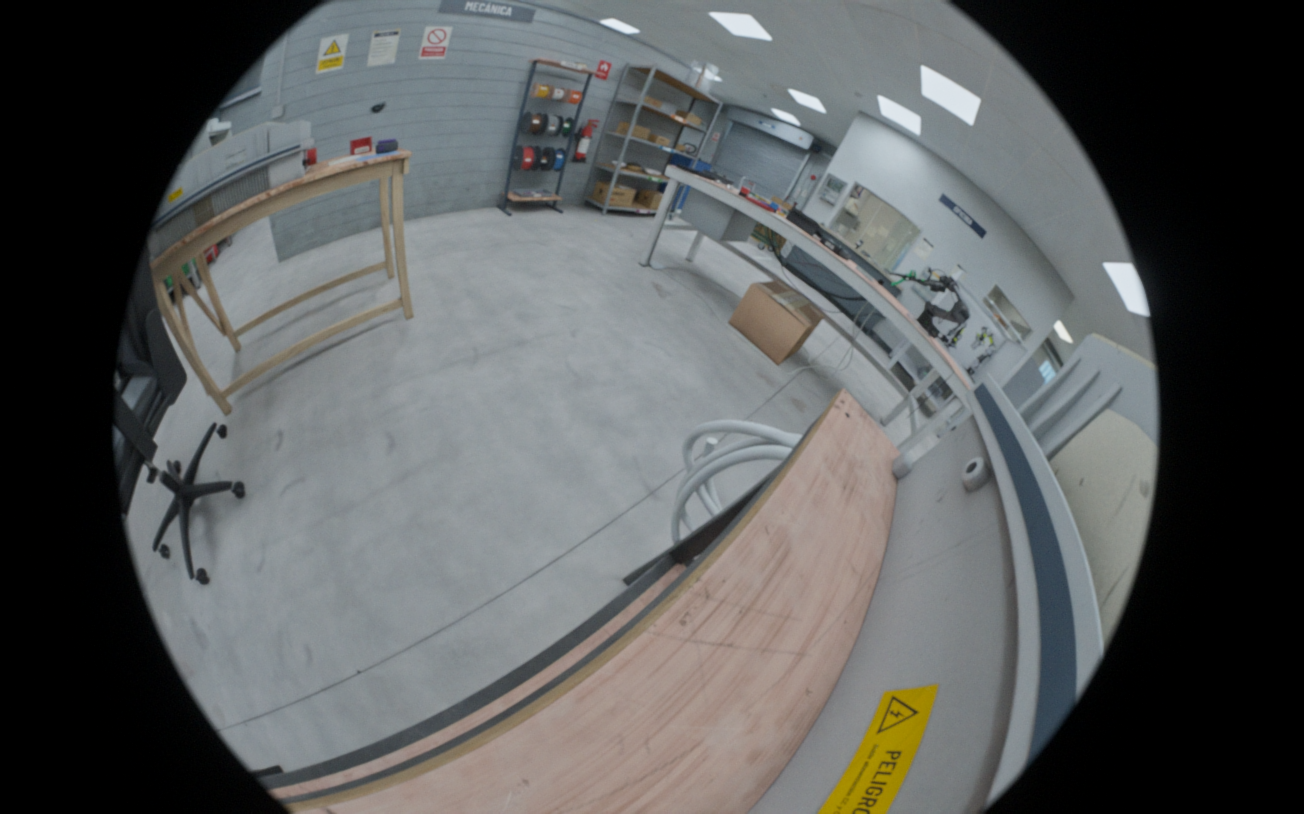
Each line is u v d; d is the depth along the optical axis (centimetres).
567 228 236.5
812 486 19.0
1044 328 141.6
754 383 169.3
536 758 6.3
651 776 6.7
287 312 93.6
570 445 108.9
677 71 195.2
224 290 74.5
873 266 306.2
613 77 177.6
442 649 56.1
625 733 7.9
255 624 27.8
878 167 241.6
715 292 234.0
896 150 207.2
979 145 82.3
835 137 378.0
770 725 8.8
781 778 6.5
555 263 187.9
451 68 98.3
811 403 179.1
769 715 9.2
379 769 14.5
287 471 60.7
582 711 8.1
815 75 181.4
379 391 93.8
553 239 213.4
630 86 194.7
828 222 340.7
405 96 95.9
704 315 200.7
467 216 210.6
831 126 332.3
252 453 54.7
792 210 154.6
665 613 11.7
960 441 16.5
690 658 10.6
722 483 119.1
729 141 608.2
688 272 243.8
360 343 102.5
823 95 227.0
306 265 118.8
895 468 23.5
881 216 455.8
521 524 86.4
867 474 22.2
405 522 72.9
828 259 134.4
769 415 155.8
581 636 43.9
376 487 74.6
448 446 92.7
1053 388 7.1
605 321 160.9
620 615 48.1
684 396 143.1
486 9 63.6
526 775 5.7
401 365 104.2
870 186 266.3
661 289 205.6
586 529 92.2
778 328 180.0
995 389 13.0
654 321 175.4
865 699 7.9
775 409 161.0
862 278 126.0
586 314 160.0
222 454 45.2
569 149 216.2
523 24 91.3
